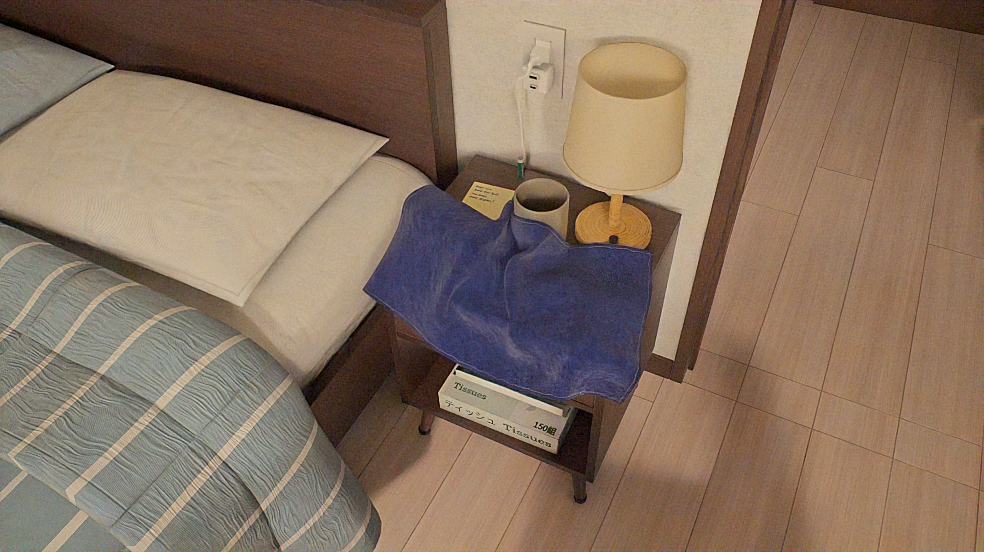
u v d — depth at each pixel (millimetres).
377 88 1287
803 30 2543
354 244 1235
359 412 1381
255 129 1261
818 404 1521
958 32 2509
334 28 1241
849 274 1765
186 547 896
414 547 1336
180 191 1146
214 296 1147
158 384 945
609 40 1124
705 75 1091
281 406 1021
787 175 2019
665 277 1303
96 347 983
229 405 965
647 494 1395
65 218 1167
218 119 1270
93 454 879
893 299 1708
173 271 1110
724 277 1768
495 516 1373
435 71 1237
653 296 1239
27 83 1440
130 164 1184
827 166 2041
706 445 1463
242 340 1036
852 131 2147
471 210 1136
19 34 1534
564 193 1131
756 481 1407
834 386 1549
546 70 1173
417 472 1438
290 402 1040
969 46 2446
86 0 1494
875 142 2109
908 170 2021
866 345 1620
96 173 1180
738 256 1814
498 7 1175
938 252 1807
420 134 1313
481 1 1181
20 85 1432
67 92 1489
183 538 894
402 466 1447
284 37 1308
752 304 1708
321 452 1082
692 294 1379
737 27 1023
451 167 1407
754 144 1168
